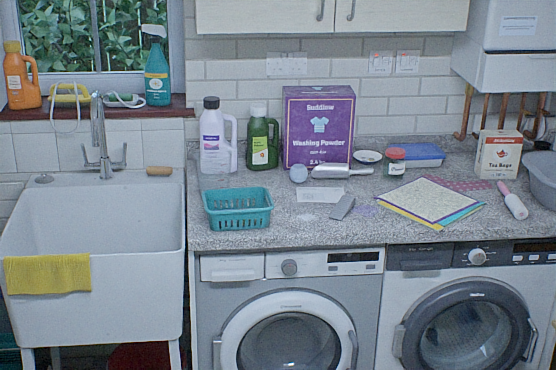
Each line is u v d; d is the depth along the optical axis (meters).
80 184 2.490
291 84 2.531
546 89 2.311
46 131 2.513
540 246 2.254
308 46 2.477
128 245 2.582
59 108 2.504
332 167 2.494
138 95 2.647
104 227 2.545
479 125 2.677
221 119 2.409
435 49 2.530
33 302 2.111
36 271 2.043
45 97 2.613
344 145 2.497
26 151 2.538
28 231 2.439
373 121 2.626
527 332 2.353
